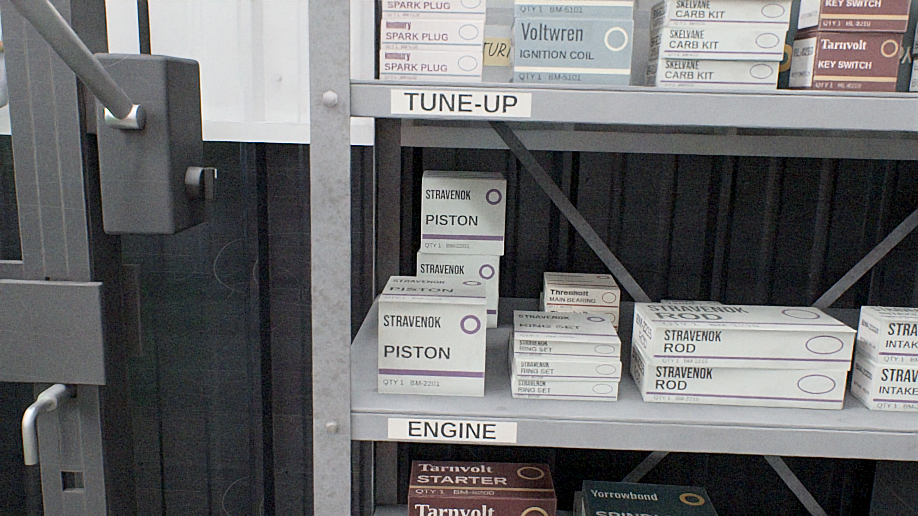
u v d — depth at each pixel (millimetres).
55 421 856
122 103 735
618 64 701
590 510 887
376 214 1131
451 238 980
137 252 1187
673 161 1136
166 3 1113
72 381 831
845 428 725
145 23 801
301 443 1244
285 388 1226
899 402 762
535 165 1123
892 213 1146
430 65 705
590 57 700
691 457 1219
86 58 665
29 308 816
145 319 1209
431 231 978
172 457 1253
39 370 830
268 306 1196
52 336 822
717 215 1136
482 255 985
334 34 662
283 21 1114
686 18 692
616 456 1234
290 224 1173
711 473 1236
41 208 809
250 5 1092
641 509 892
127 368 918
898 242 1155
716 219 1138
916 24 726
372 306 1093
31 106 788
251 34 1100
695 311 801
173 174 792
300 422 1236
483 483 1089
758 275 1170
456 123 1135
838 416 747
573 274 1070
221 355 1217
